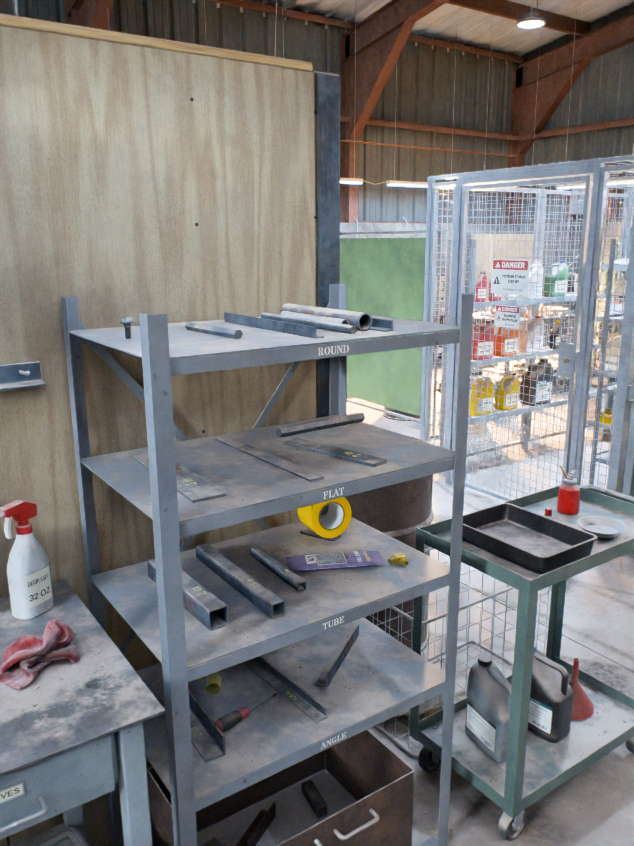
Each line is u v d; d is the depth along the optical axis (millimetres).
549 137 10827
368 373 7175
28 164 1618
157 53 1731
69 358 1708
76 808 1932
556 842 2134
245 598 1749
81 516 1824
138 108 1731
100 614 1912
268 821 2190
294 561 1915
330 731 1754
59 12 7311
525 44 10604
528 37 10331
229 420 2047
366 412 7509
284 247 2037
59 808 1300
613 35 9661
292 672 1996
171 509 1368
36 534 1795
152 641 1563
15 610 1652
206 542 2084
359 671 1998
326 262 2128
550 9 9499
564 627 3322
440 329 1698
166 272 1853
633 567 3925
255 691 1912
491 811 2253
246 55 1856
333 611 1685
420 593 1825
